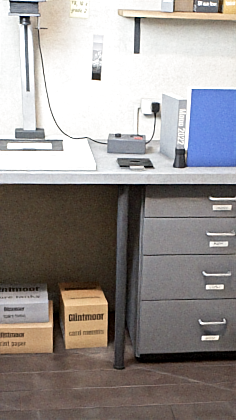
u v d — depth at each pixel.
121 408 2.518
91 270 3.186
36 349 2.868
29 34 2.593
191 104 2.401
